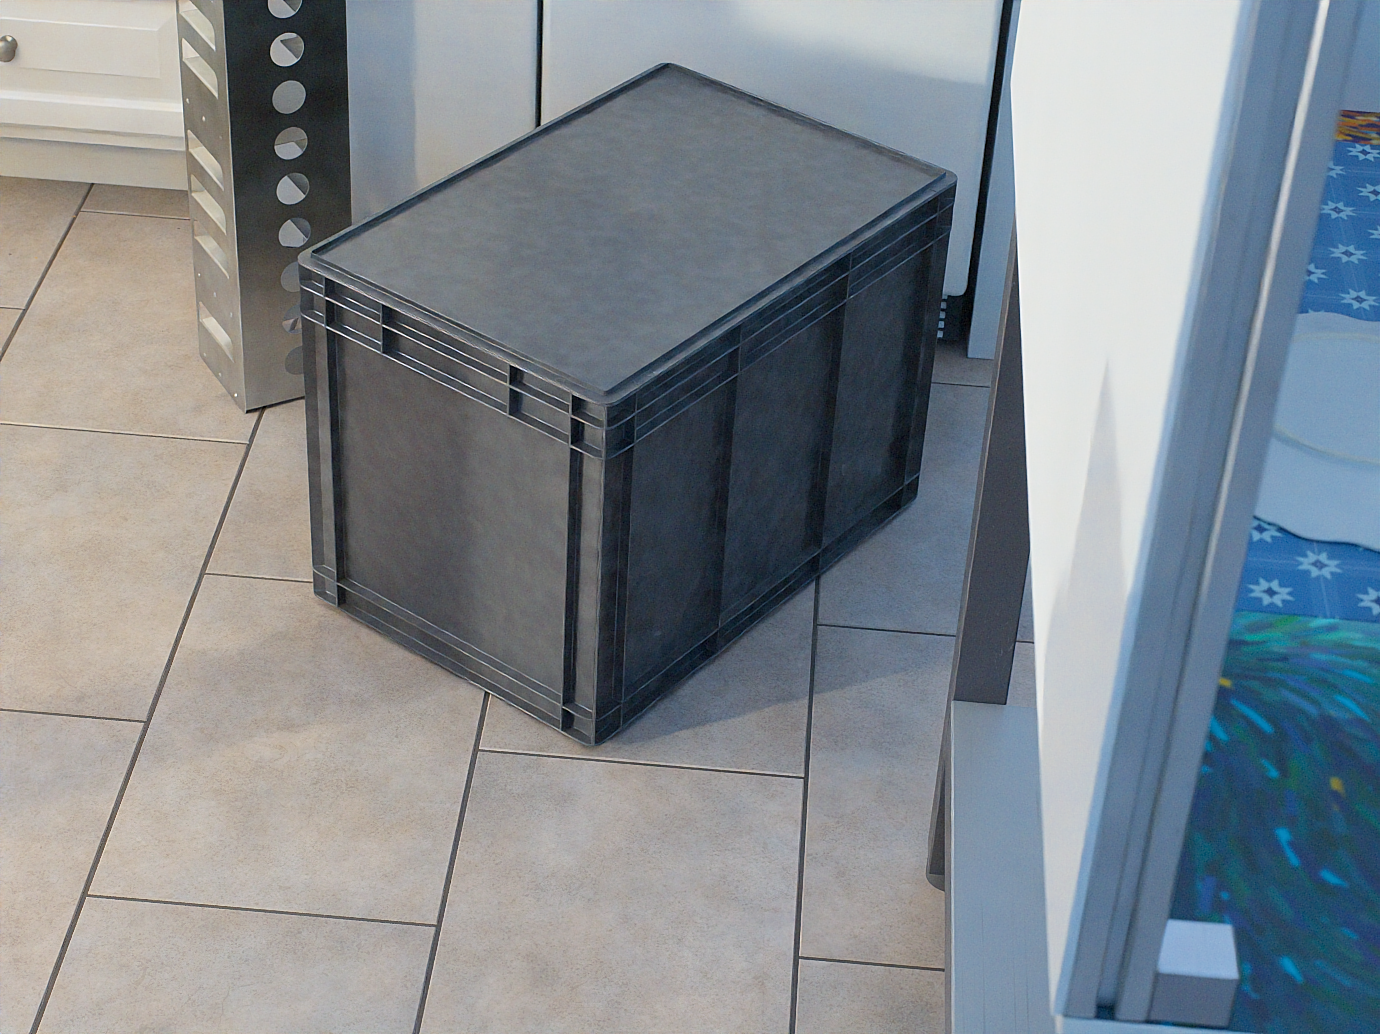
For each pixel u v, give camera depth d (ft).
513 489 8.499
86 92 11.168
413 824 8.498
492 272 8.591
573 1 10.014
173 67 11.064
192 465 10.043
